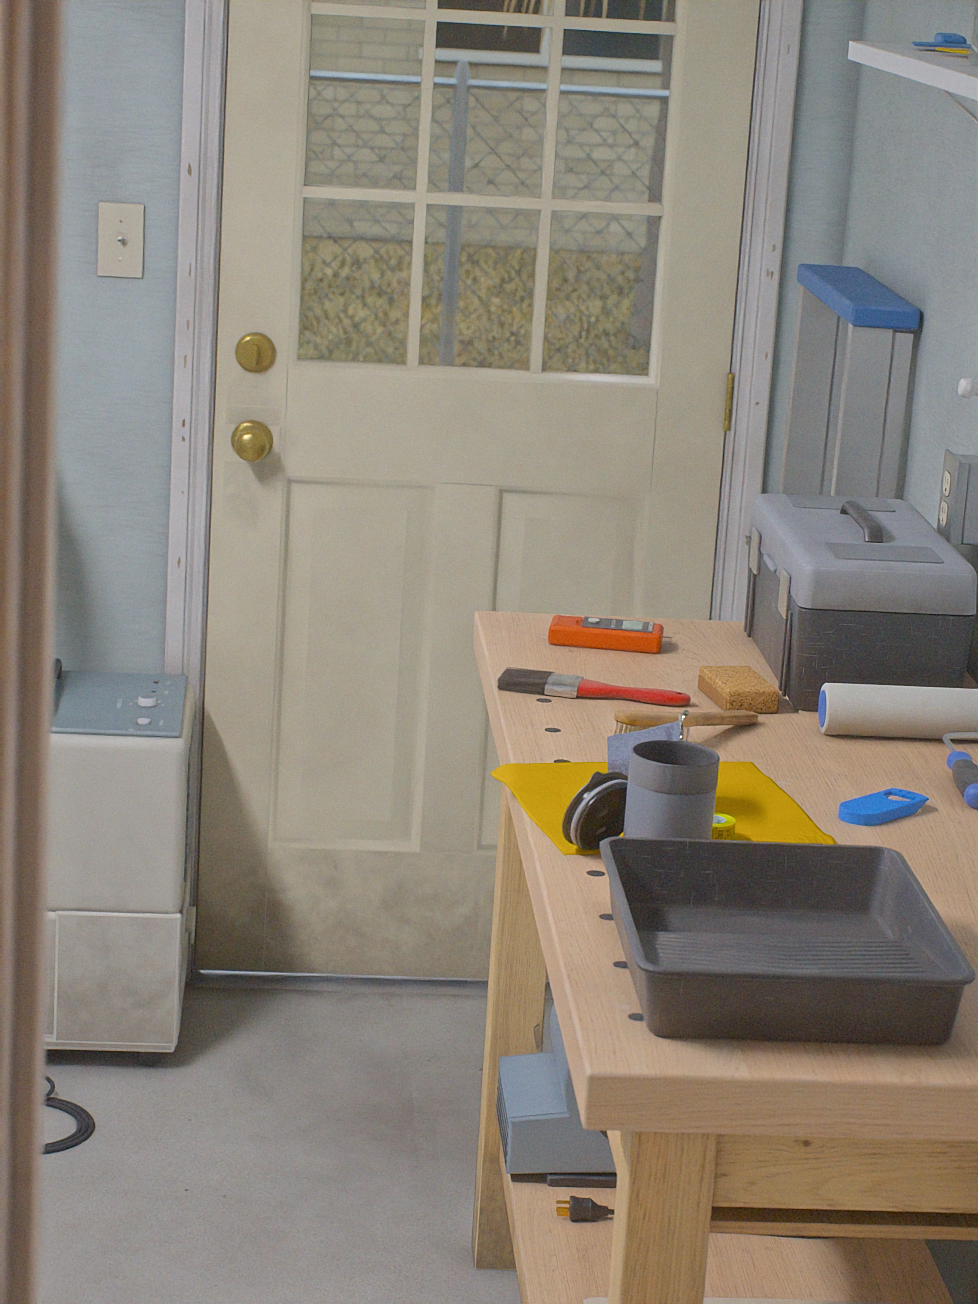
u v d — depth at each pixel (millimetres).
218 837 4731
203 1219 3943
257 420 4557
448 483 4604
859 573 3296
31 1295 1245
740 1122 2293
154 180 4450
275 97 4429
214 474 4575
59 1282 3742
